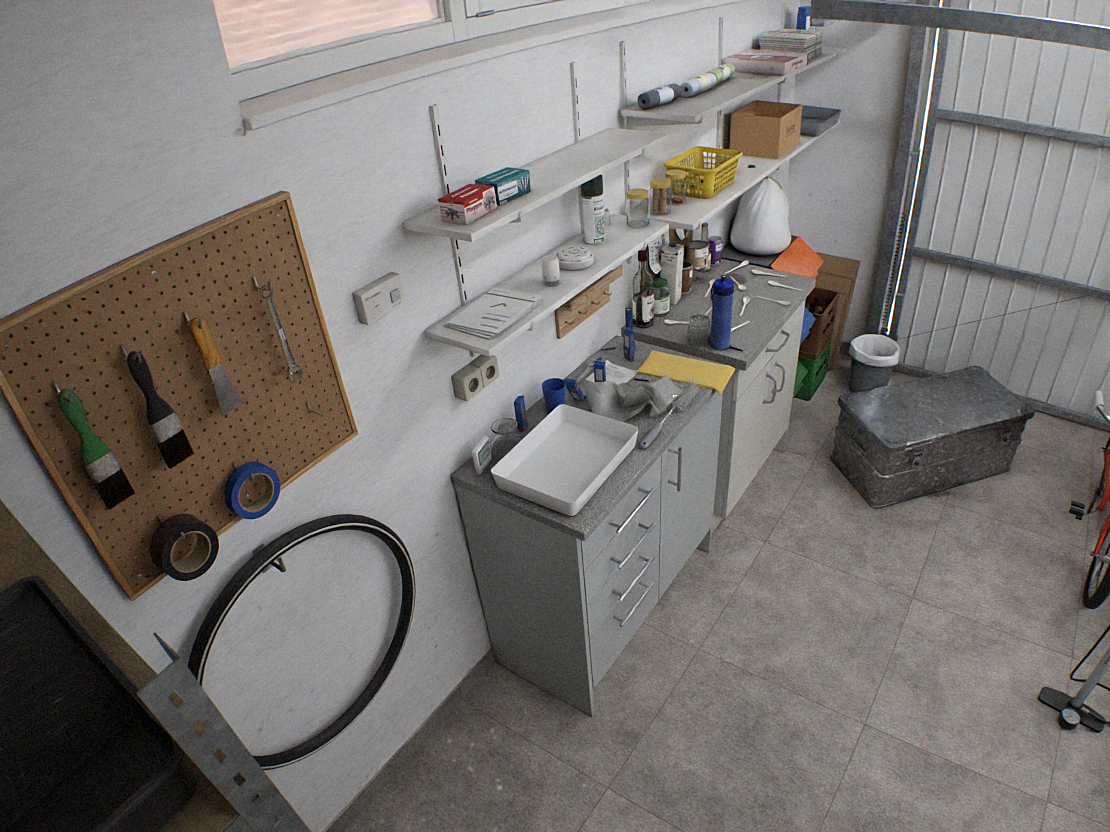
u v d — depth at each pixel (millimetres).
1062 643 2329
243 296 1256
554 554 1887
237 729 1569
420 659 2128
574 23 1909
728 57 2589
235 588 1388
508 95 1708
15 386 958
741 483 2841
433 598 2092
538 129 1846
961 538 2796
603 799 2073
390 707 2067
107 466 1073
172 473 1236
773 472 3229
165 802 501
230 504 1313
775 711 2264
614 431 2047
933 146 3109
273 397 1381
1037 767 1978
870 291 3711
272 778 1714
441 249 1687
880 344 3623
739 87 2317
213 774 483
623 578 2141
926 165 3139
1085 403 3283
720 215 3031
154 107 1027
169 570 1193
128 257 1069
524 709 2350
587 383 2302
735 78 2459
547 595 2028
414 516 1905
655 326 2555
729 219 3129
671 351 2426
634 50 2103
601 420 2056
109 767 550
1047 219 2967
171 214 1113
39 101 879
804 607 2599
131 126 1007
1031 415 2883
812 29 2987
